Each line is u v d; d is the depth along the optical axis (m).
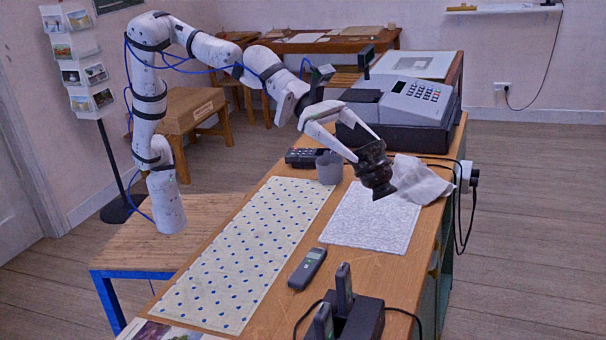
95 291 2.602
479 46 3.846
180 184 3.611
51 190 3.018
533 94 3.859
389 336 0.951
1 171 2.837
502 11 3.487
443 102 1.696
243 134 4.360
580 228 2.643
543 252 2.498
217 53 1.129
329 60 4.390
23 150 2.829
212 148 4.151
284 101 0.995
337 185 1.510
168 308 1.088
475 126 3.988
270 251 1.238
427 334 1.570
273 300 1.077
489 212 2.869
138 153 1.435
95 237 3.077
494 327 2.094
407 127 1.615
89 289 2.617
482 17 3.740
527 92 3.870
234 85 4.443
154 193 1.516
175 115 3.406
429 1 3.833
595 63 3.593
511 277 2.358
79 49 2.774
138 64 1.229
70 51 2.743
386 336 0.952
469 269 2.442
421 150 1.634
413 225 1.269
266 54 1.093
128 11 3.523
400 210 1.339
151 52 1.195
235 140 4.255
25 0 2.775
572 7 3.484
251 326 1.014
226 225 1.371
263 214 1.400
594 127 3.739
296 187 1.521
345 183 1.516
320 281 1.117
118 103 3.506
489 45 3.815
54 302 2.550
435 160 1.590
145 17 1.173
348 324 0.892
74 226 3.211
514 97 3.926
